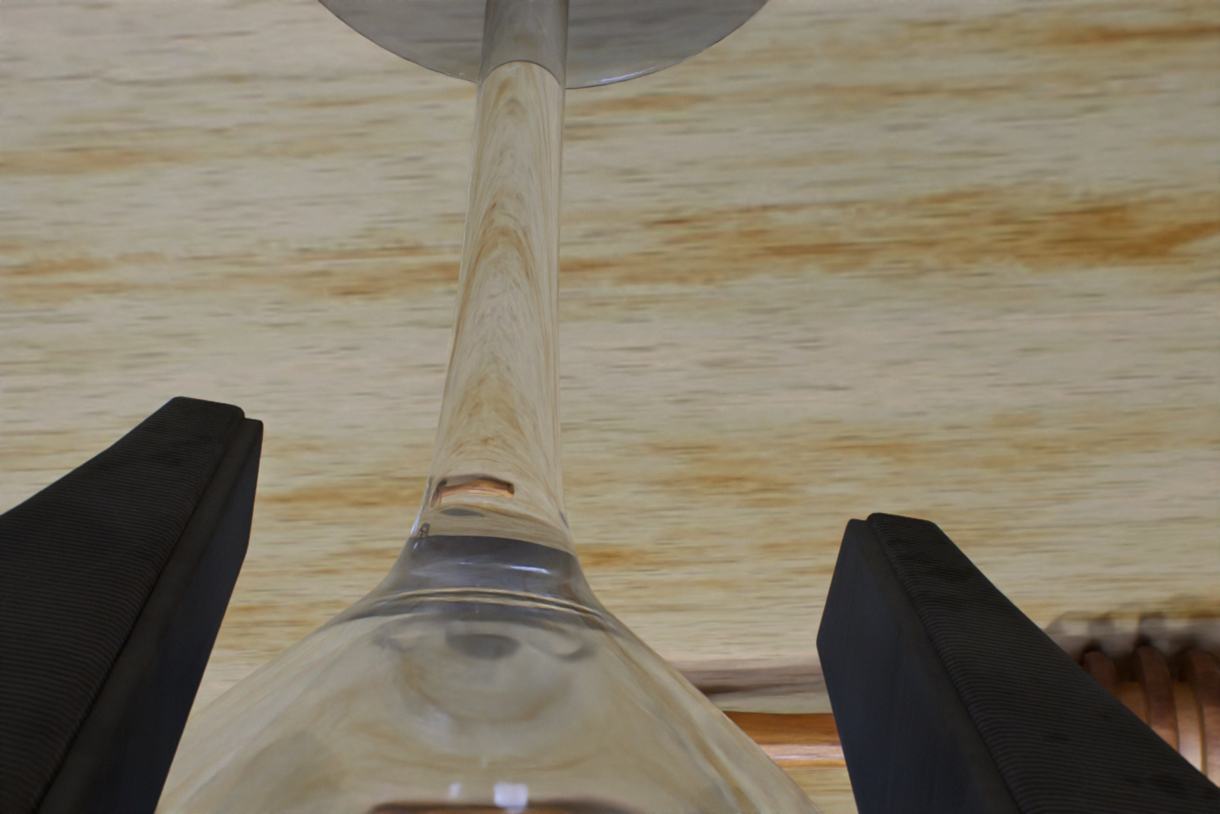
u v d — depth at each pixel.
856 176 0.201
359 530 0.260
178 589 0.068
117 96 0.194
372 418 0.239
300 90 0.193
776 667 0.288
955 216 0.206
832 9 0.183
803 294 0.217
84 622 0.062
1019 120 0.194
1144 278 0.213
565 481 0.249
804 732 0.280
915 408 0.234
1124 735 0.070
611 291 0.217
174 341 0.227
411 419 0.239
